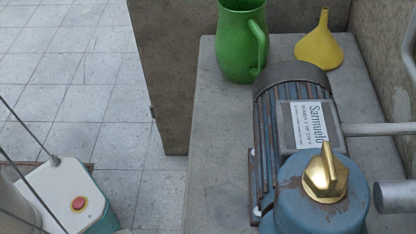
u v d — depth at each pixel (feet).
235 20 2.215
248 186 1.953
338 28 3.151
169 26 3.152
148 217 3.753
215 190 1.940
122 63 5.596
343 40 2.861
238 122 2.288
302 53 2.655
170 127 3.991
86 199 3.128
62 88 5.216
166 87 3.608
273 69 1.959
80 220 2.988
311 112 1.578
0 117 4.815
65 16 6.588
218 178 1.995
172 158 4.302
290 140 1.474
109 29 6.258
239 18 2.197
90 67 5.543
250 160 2.034
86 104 4.976
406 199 1.202
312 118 1.553
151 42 3.262
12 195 2.598
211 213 1.842
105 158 4.316
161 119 3.910
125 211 3.806
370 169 2.001
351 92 2.446
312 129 1.509
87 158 4.318
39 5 6.890
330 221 1.090
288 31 3.174
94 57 5.716
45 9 6.780
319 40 2.578
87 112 4.867
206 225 1.794
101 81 5.310
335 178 1.044
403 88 2.051
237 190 1.937
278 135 1.508
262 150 1.658
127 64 5.577
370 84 2.497
